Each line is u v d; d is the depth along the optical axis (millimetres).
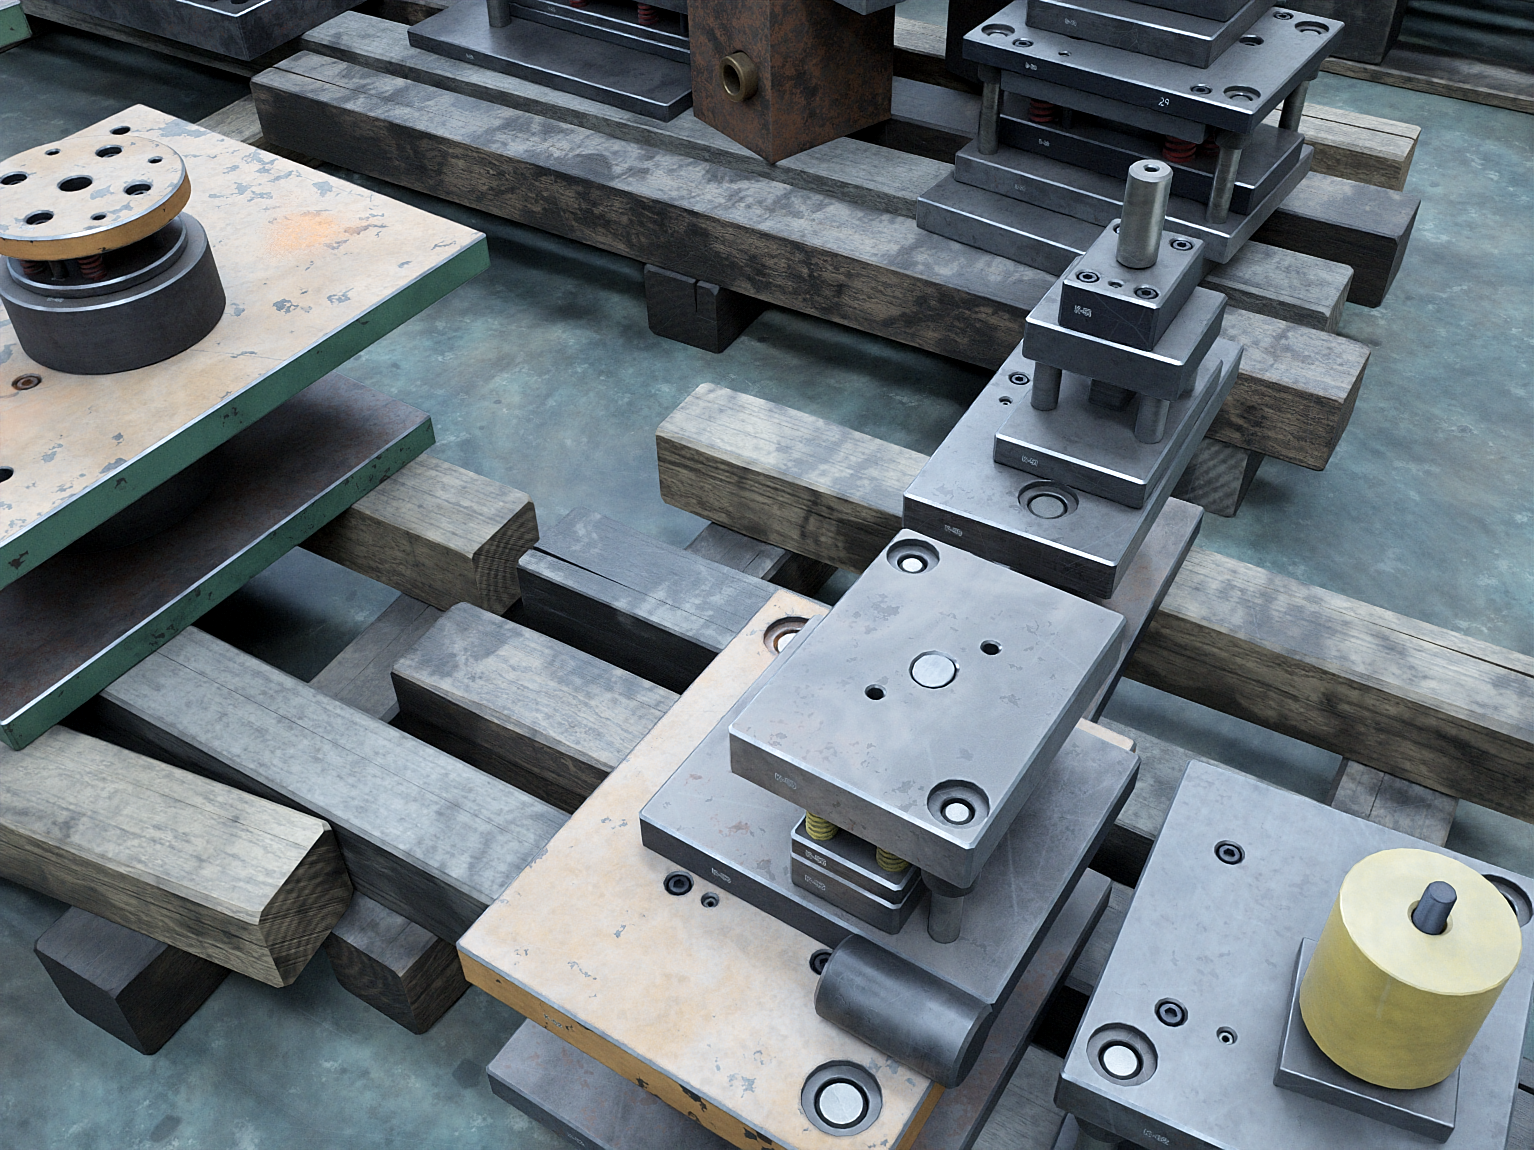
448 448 1269
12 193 839
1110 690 849
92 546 928
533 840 794
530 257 1492
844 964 555
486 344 1381
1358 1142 530
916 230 1244
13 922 930
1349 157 1342
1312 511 1186
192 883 779
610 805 652
